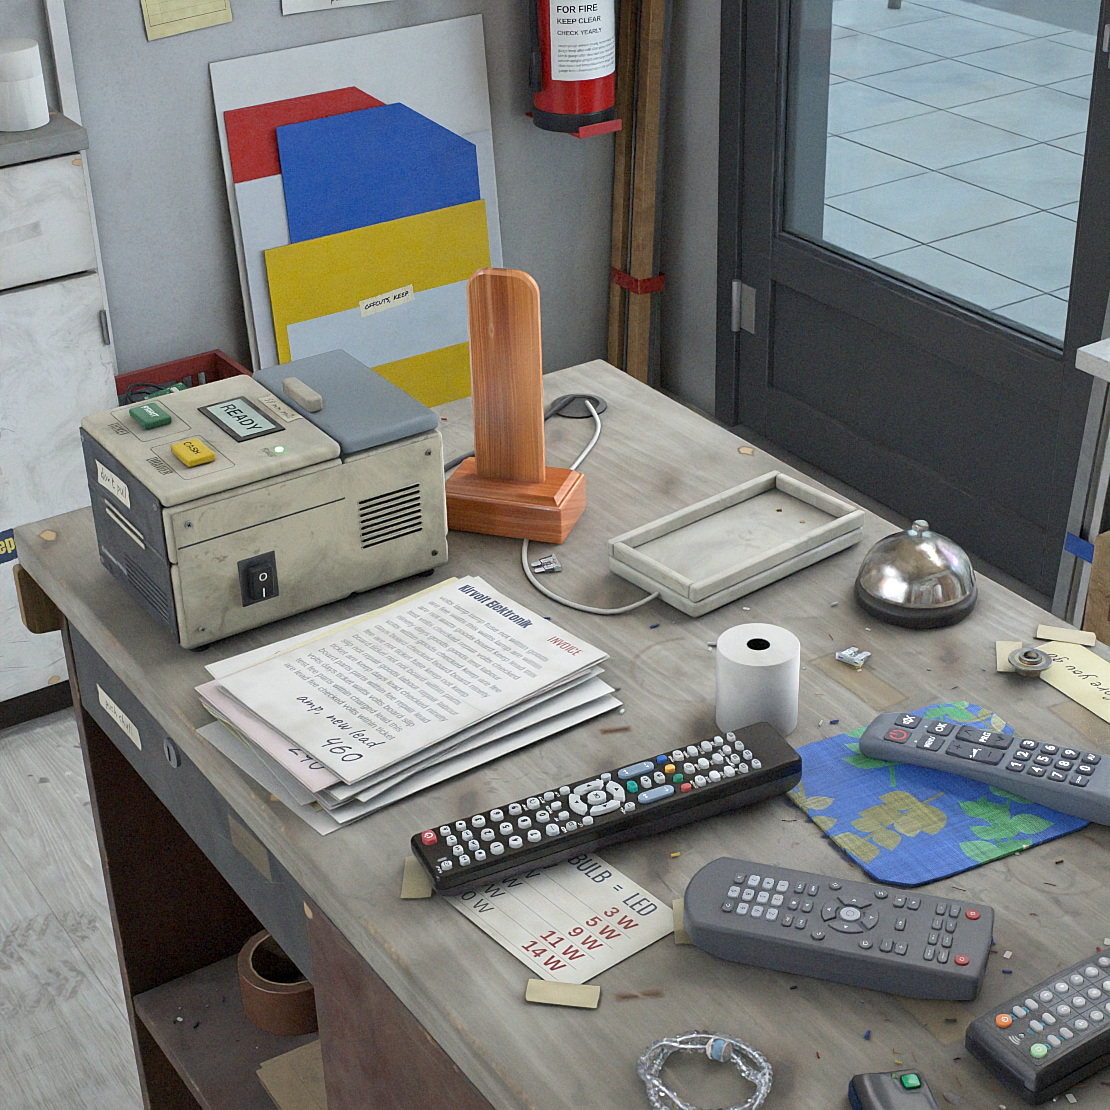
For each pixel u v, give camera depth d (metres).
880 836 1.137
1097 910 1.079
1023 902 1.087
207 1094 1.616
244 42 3.219
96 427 1.361
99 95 3.119
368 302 3.478
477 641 1.304
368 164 3.397
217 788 1.250
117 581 1.431
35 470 2.768
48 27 3.025
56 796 2.822
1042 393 3.096
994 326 3.152
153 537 1.304
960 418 3.300
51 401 2.739
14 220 2.605
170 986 1.733
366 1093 1.176
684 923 1.059
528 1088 0.972
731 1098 0.962
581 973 1.044
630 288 3.760
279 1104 1.582
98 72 3.103
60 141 2.593
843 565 1.423
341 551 1.364
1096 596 2.707
